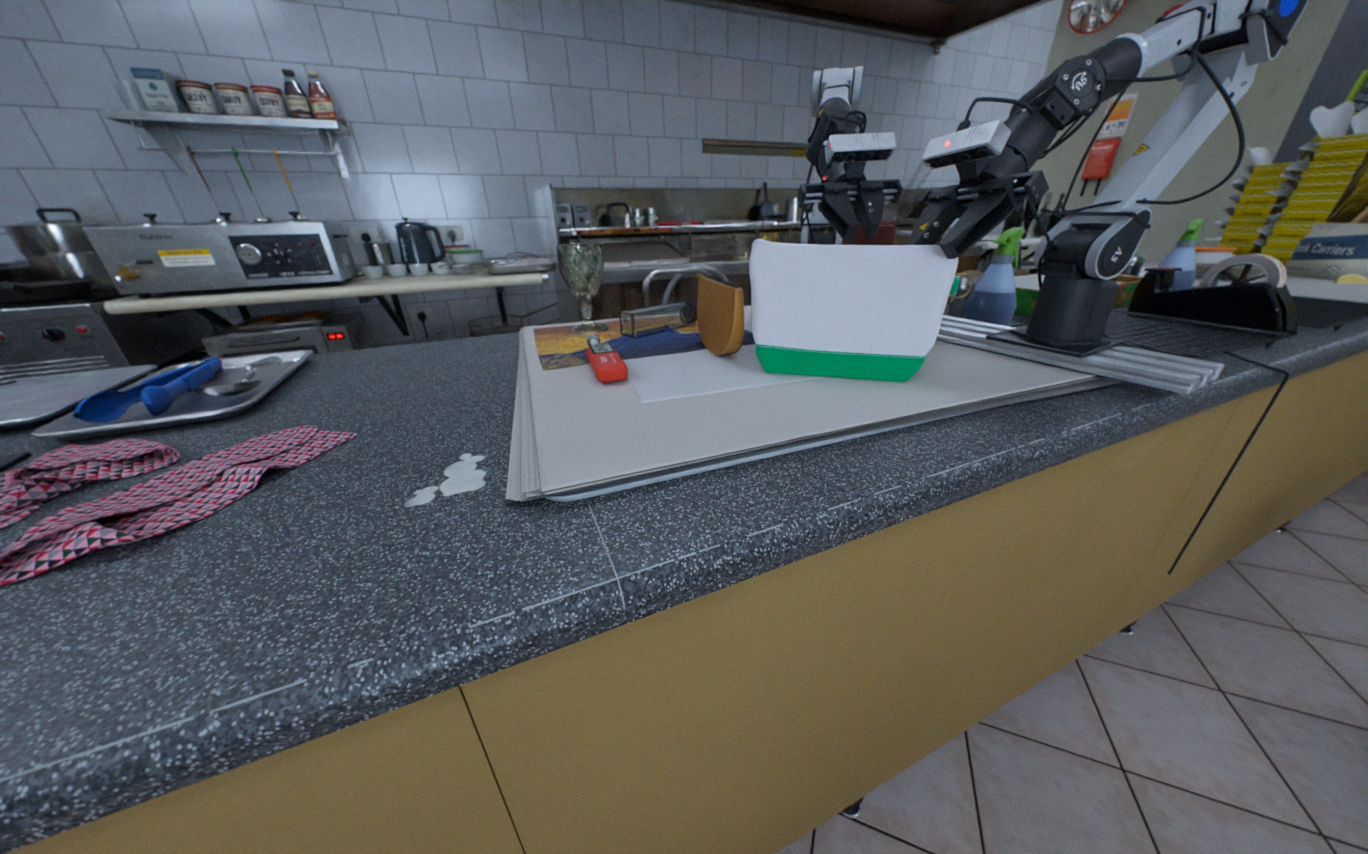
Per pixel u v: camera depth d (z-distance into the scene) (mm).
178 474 433
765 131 2746
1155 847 828
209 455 470
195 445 499
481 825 367
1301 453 1063
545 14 2105
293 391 657
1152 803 888
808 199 664
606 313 2037
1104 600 861
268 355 785
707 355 722
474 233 2330
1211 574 1436
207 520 370
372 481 421
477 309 2475
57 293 1448
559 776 384
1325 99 1928
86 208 1763
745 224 2649
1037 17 3233
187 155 1815
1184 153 560
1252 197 1920
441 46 2001
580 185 2445
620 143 2445
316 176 1999
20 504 384
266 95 1744
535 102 2220
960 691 724
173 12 1666
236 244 1515
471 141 2176
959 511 490
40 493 394
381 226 2162
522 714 336
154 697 231
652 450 430
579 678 346
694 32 2384
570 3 2127
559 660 330
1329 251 1361
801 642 461
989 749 983
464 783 340
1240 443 826
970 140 479
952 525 496
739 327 650
